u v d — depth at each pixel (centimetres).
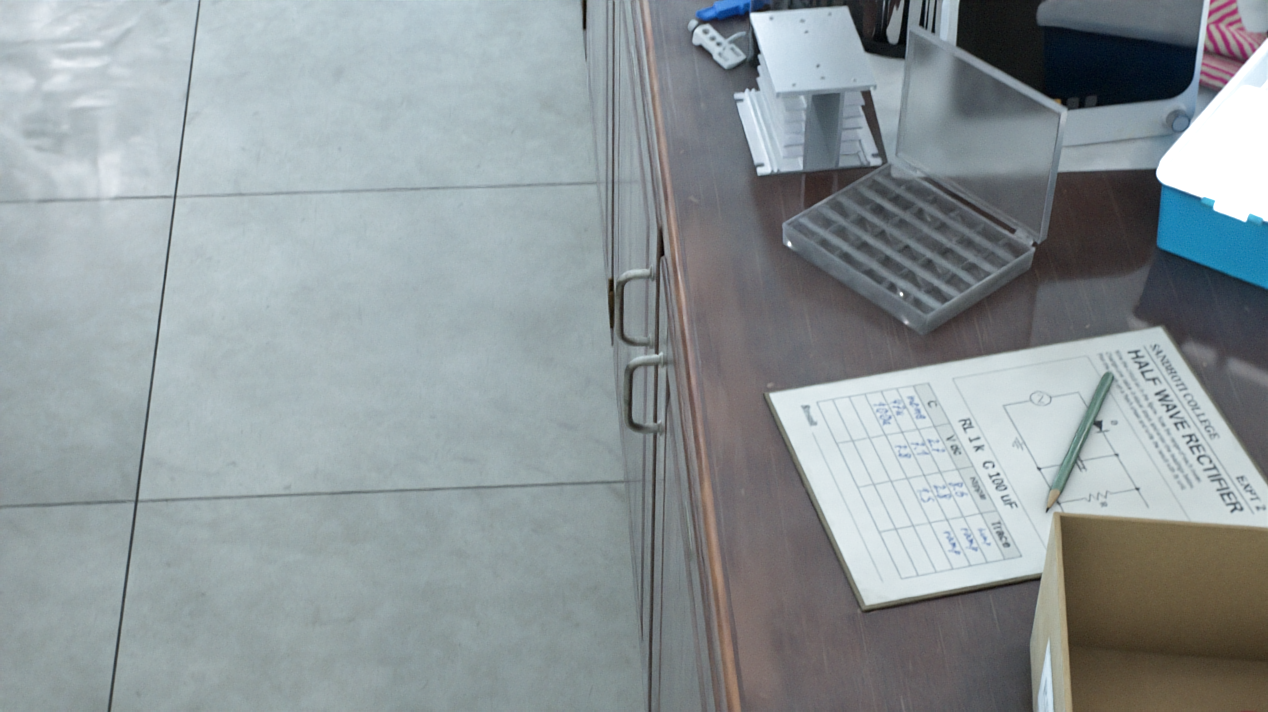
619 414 280.4
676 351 190.4
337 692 263.4
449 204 329.5
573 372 303.4
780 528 158.2
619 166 257.2
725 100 195.0
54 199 330.0
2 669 265.9
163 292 315.1
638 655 267.6
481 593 274.6
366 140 340.7
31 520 283.3
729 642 150.8
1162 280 177.8
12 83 350.8
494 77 352.6
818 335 173.0
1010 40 183.3
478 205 329.4
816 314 174.7
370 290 315.5
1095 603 147.1
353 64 354.9
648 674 240.9
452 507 285.1
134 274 317.8
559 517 283.9
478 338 308.3
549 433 294.8
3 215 327.3
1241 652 148.7
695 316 174.5
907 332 173.2
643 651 248.1
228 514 284.1
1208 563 143.9
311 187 332.3
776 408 166.6
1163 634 148.3
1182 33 185.7
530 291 315.5
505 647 268.4
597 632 270.2
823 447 163.7
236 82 351.3
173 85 350.7
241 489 287.3
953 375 169.3
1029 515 158.8
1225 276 178.1
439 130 342.5
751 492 160.8
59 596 274.2
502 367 304.1
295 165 336.1
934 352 171.6
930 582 154.2
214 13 365.0
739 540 157.4
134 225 325.7
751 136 190.7
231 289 315.6
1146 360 170.6
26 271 318.2
